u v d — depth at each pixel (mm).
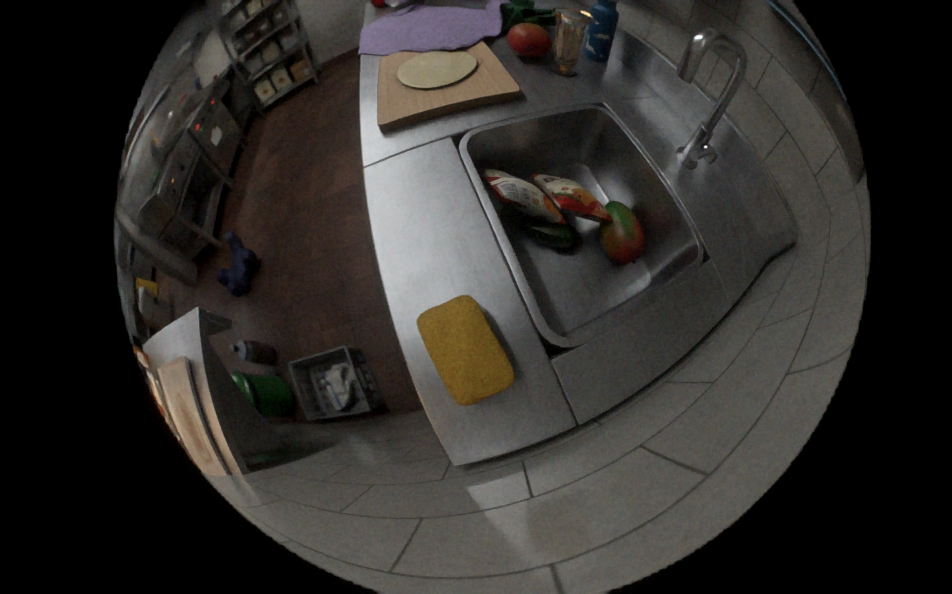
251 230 1369
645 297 299
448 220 349
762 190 295
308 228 1363
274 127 1872
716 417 104
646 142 413
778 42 110
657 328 280
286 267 1255
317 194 1467
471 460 219
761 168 282
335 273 1246
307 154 1636
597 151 533
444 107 423
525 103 448
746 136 311
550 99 455
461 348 249
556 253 511
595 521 69
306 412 775
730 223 342
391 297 306
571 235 475
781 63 135
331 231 1352
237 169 1675
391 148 407
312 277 1234
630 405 244
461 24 635
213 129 1157
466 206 357
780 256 276
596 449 177
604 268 495
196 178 1160
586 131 506
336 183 1495
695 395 163
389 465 270
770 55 151
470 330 257
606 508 79
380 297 1198
